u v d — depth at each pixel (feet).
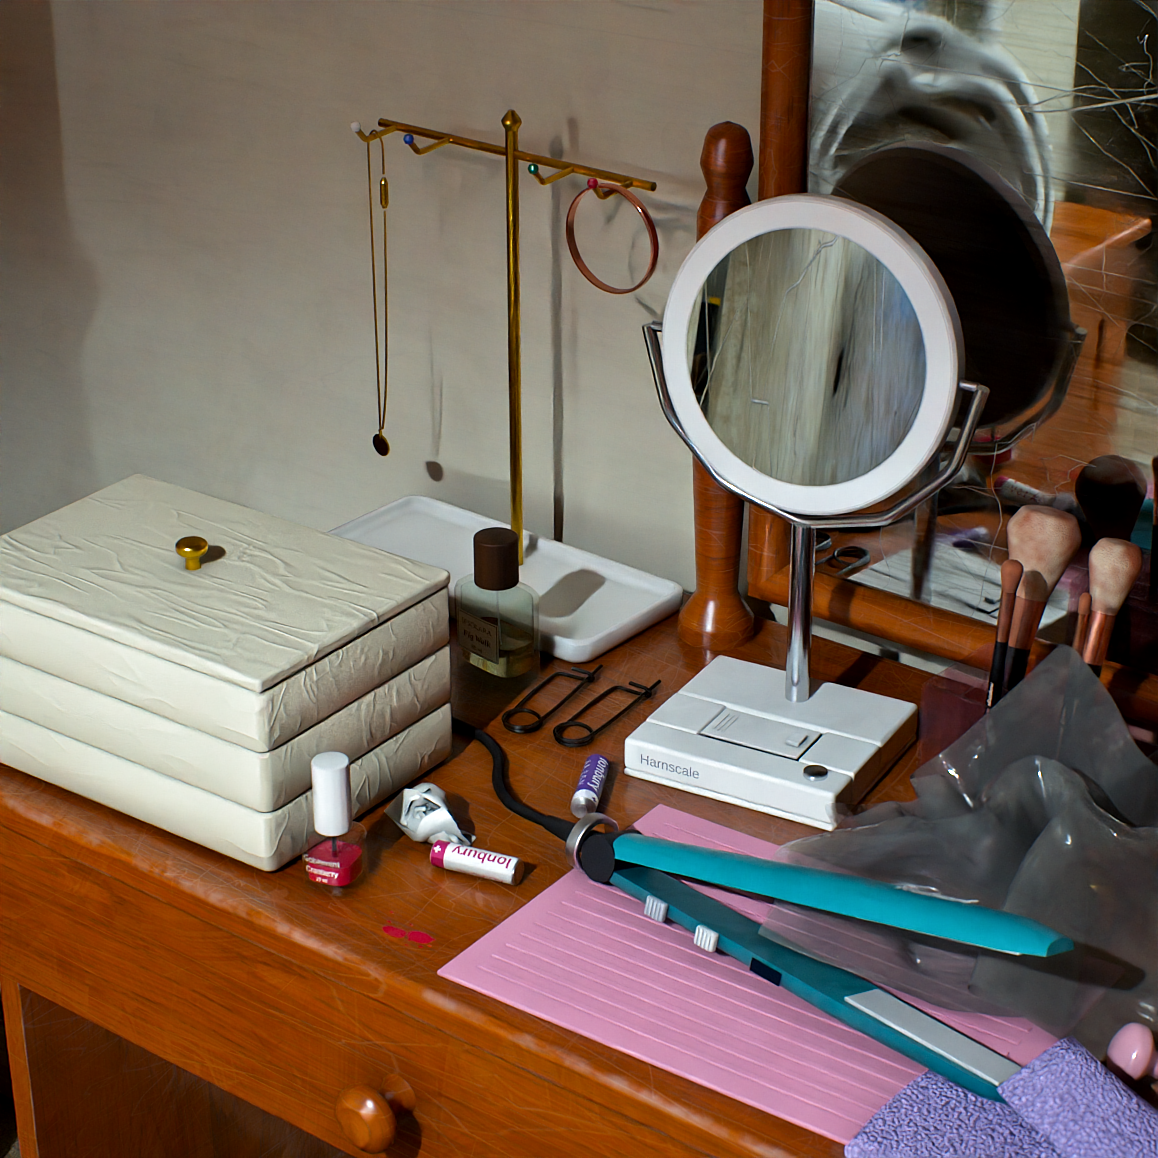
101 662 4.549
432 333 5.821
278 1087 4.587
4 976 5.134
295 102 5.831
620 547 5.698
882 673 5.186
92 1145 5.427
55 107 6.336
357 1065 4.423
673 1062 4.002
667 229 5.310
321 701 4.480
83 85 6.246
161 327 6.379
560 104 5.367
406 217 5.746
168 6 5.973
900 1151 3.737
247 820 4.470
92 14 6.139
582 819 4.462
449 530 5.752
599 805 4.722
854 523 4.706
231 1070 4.658
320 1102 4.526
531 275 5.580
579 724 4.973
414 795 4.599
